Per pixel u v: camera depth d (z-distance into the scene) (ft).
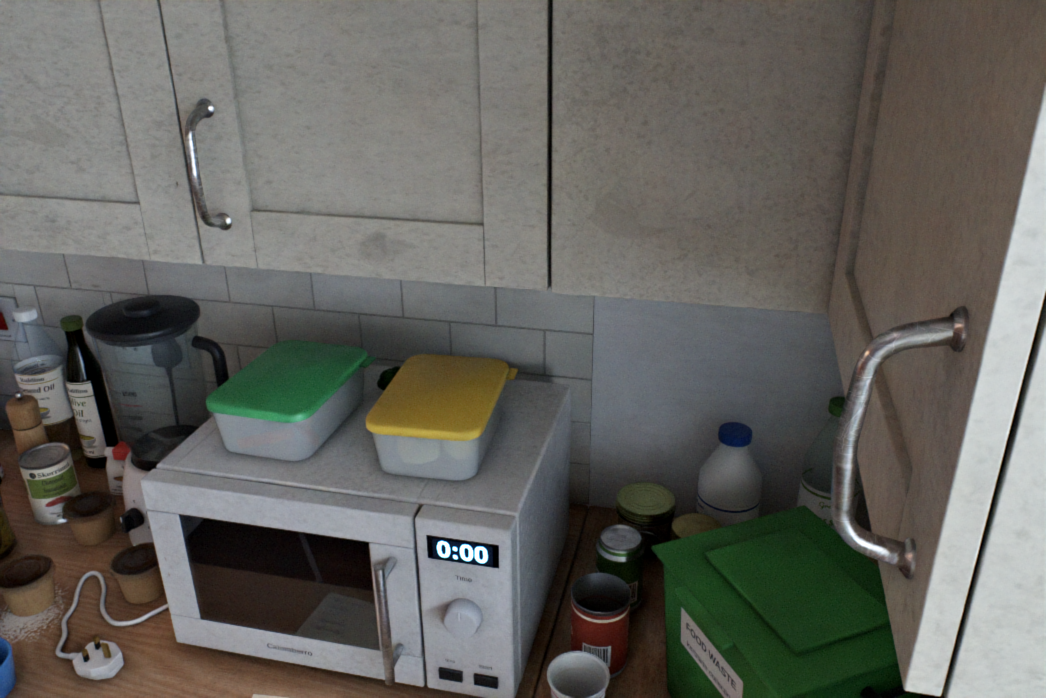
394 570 3.297
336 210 3.200
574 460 4.643
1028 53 1.101
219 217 3.250
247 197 3.236
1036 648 1.343
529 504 3.372
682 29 2.655
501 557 3.151
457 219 3.103
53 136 3.351
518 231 3.040
